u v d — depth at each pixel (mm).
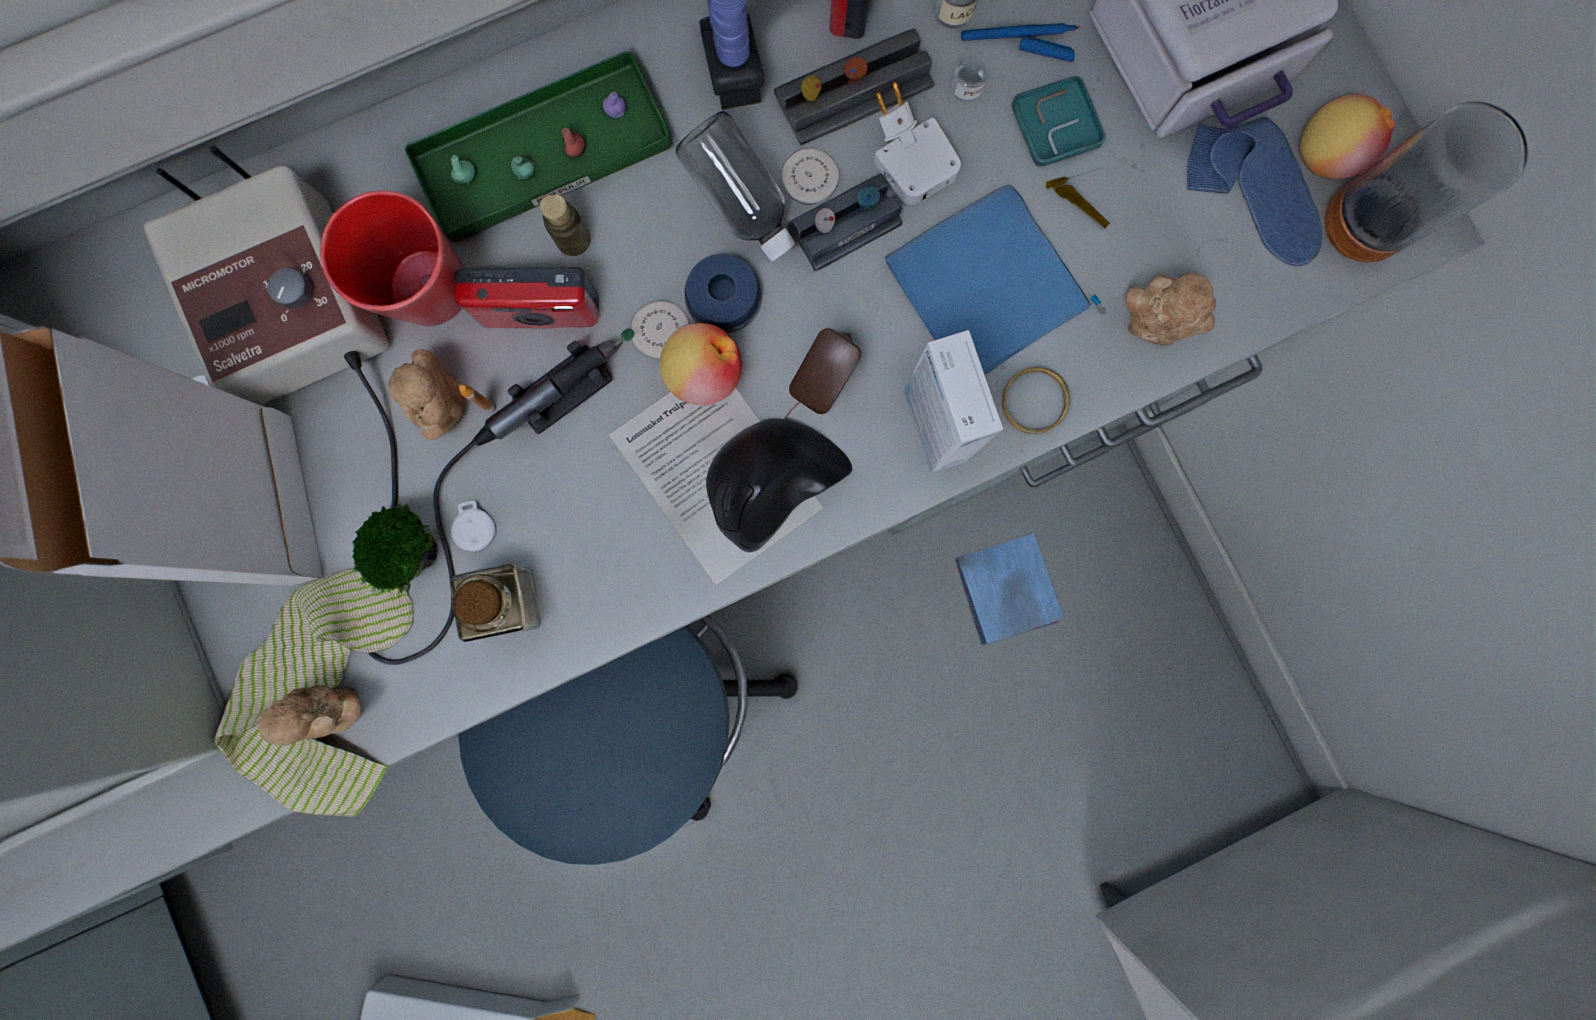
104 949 1377
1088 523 1734
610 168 841
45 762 590
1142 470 1748
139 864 775
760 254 847
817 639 1699
